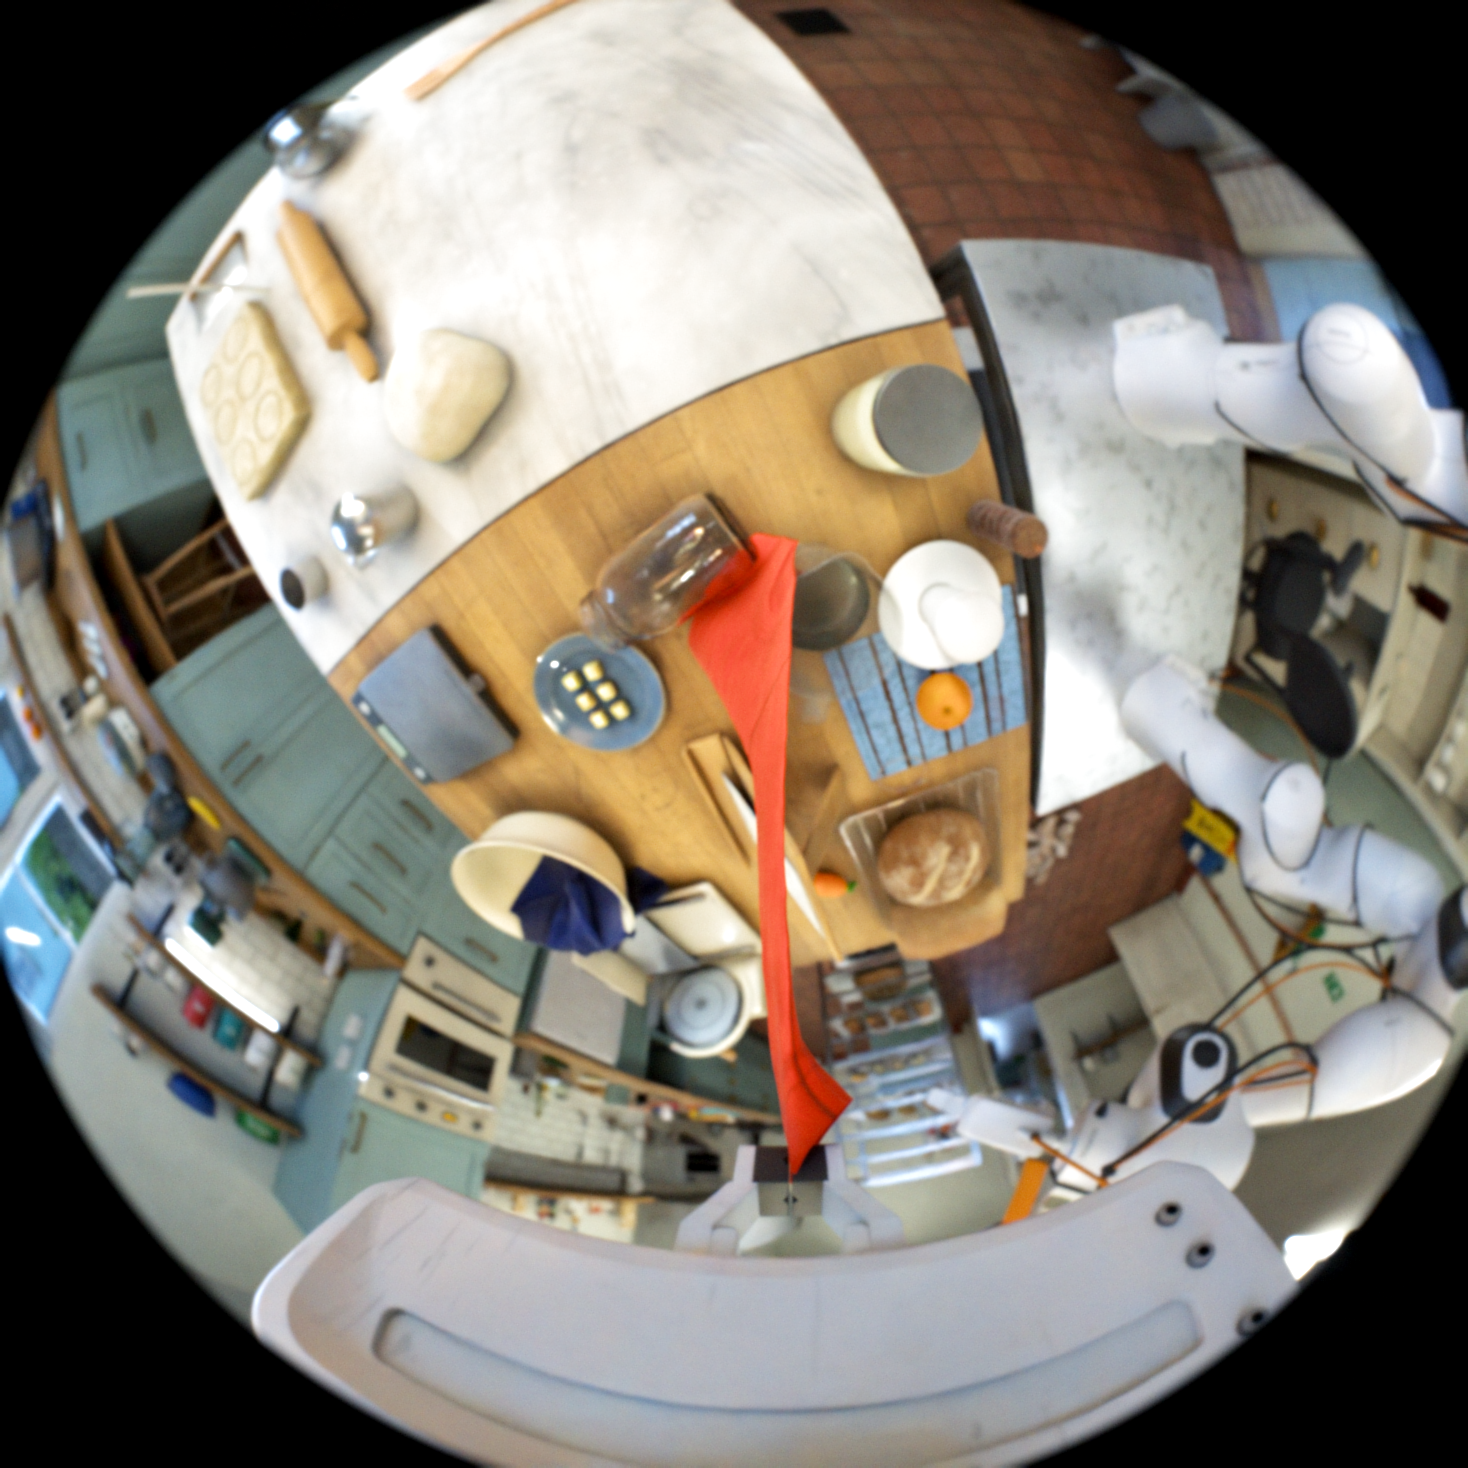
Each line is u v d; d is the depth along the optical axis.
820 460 0.388
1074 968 3.594
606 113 0.129
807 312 0.298
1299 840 0.248
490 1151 1.412
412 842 1.438
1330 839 0.240
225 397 0.195
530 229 0.217
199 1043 0.487
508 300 0.264
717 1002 0.806
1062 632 0.520
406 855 1.395
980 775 0.637
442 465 0.359
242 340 0.157
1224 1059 0.170
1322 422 0.089
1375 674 0.535
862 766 0.618
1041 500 0.418
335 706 1.256
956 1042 4.091
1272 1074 0.157
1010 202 0.549
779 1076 0.117
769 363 0.330
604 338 0.305
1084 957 3.439
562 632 0.489
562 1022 1.726
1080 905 2.712
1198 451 0.340
